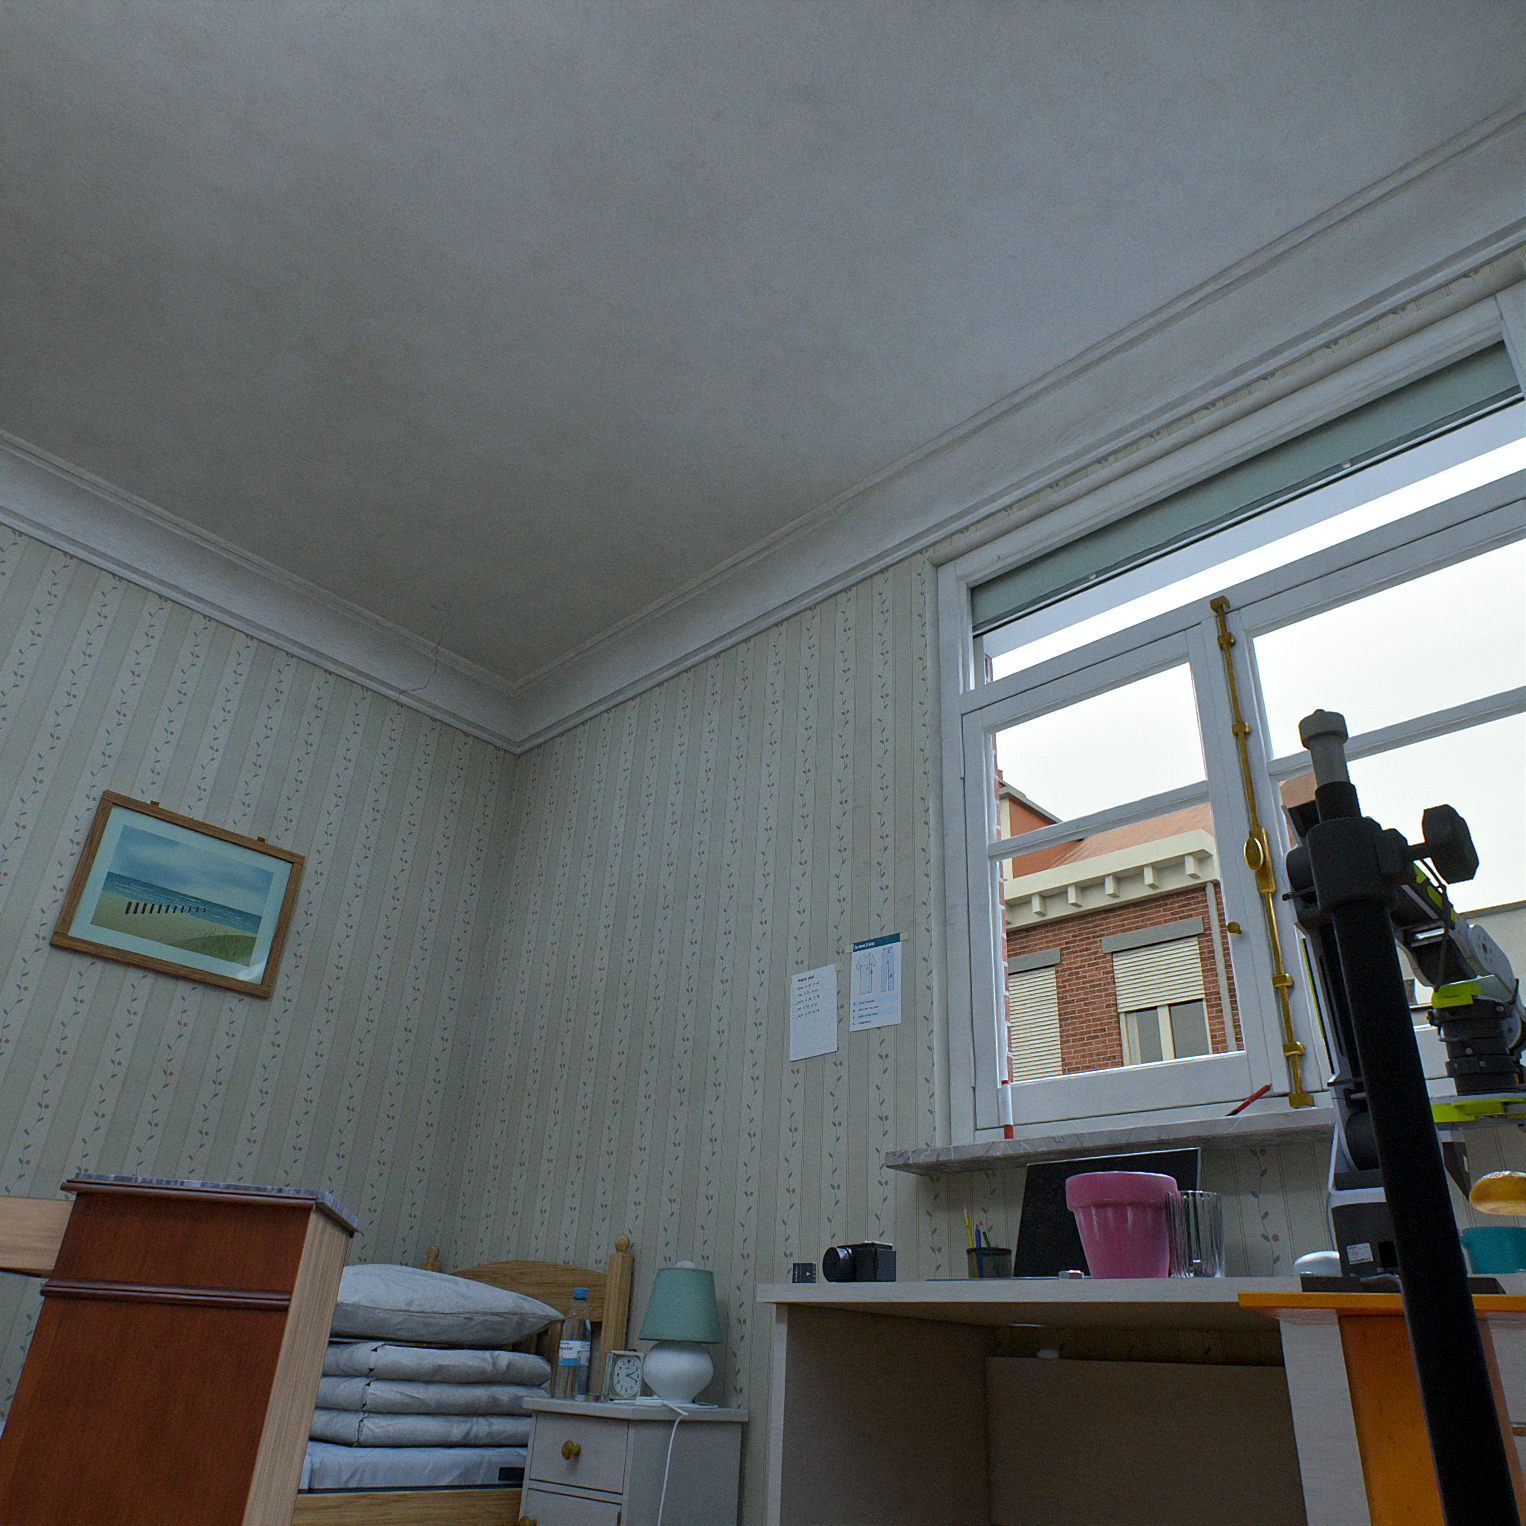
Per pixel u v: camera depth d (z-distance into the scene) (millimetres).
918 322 2629
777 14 2049
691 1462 2290
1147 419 2669
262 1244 1445
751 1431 2414
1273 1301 927
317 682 3737
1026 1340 2073
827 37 2080
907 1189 2368
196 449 3120
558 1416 2376
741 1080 2818
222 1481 1329
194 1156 3058
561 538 3380
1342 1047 1112
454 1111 3640
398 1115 3502
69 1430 1324
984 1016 2456
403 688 3929
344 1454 2238
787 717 3221
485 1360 2596
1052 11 2022
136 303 2690
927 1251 2281
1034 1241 1891
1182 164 2261
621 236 2467
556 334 2711
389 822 3777
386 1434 2385
